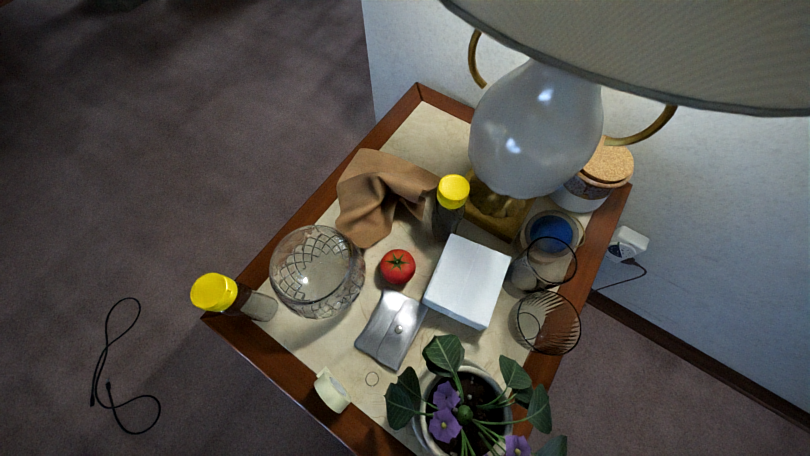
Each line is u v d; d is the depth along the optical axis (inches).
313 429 35.30
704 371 37.57
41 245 45.08
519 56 20.94
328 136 53.57
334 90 58.31
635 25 4.55
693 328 33.45
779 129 15.79
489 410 13.98
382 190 19.82
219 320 18.62
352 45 63.85
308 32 65.75
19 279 42.88
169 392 36.90
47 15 69.29
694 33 4.35
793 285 22.30
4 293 42.03
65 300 41.62
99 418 35.73
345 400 15.28
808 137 15.33
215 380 37.46
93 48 64.10
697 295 29.06
